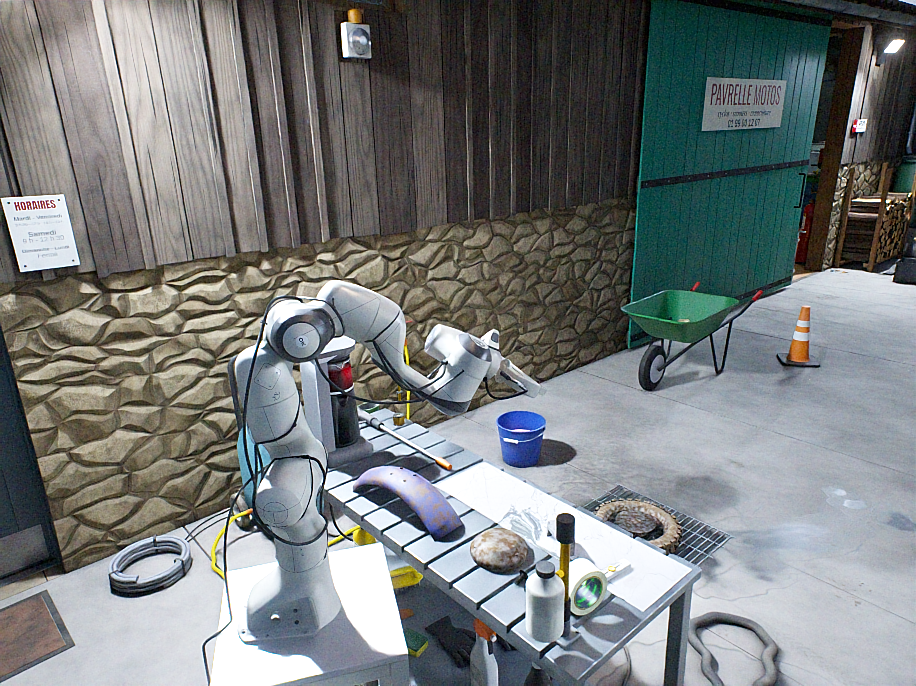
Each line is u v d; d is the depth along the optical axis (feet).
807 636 7.980
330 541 9.880
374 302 4.220
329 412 6.920
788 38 20.001
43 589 9.196
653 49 15.661
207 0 9.023
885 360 16.946
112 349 9.207
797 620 8.231
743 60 18.559
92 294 8.885
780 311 21.565
